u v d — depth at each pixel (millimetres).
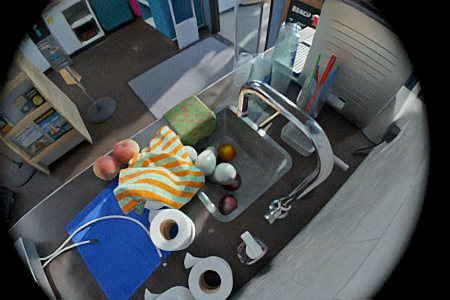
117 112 1983
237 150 847
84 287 477
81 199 605
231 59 2199
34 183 1672
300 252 344
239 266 480
